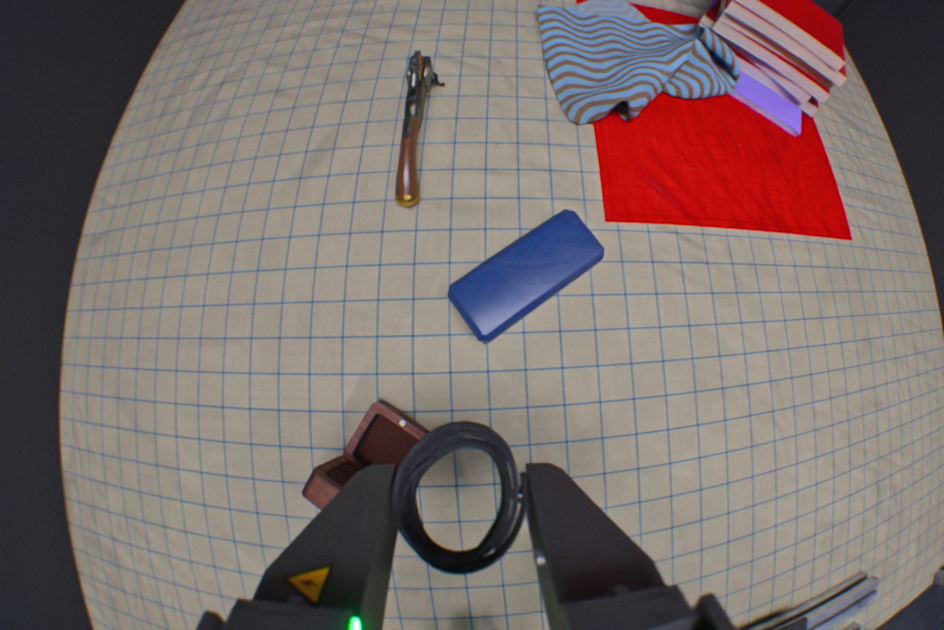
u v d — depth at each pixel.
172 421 0.227
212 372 0.245
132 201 0.251
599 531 0.115
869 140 0.458
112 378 0.217
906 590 0.316
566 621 0.076
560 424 0.292
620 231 0.335
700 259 0.345
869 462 0.339
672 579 0.279
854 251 0.394
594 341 0.310
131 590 0.173
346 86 0.319
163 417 0.226
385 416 0.255
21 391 0.142
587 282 0.320
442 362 0.286
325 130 0.306
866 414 0.350
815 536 0.309
